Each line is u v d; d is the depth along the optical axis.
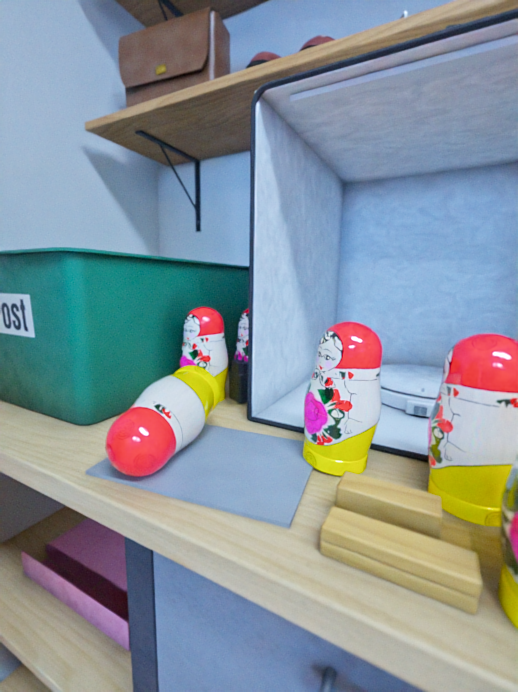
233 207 1.017
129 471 0.325
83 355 0.453
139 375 0.540
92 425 0.480
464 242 0.709
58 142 0.846
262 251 0.479
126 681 0.519
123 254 0.474
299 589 0.228
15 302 0.493
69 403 0.473
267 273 0.499
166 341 0.584
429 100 0.438
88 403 0.468
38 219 0.822
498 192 0.670
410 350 0.788
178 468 0.364
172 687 0.358
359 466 0.364
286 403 0.566
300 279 0.615
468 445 0.282
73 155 0.883
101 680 0.520
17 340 0.509
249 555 0.254
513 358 0.271
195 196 1.070
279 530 0.280
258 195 0.454
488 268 0.695
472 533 0.280
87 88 0.898
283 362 0.583
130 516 0.302
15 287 0.487
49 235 0.849
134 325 0.518
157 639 0.359
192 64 0.764
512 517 0.200
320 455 0.366
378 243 0.788
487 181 0.676
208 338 0.553
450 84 0.403
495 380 0.272
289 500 0.313
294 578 0.235
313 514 0.301
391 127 0.514
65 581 0.629
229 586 0.257
